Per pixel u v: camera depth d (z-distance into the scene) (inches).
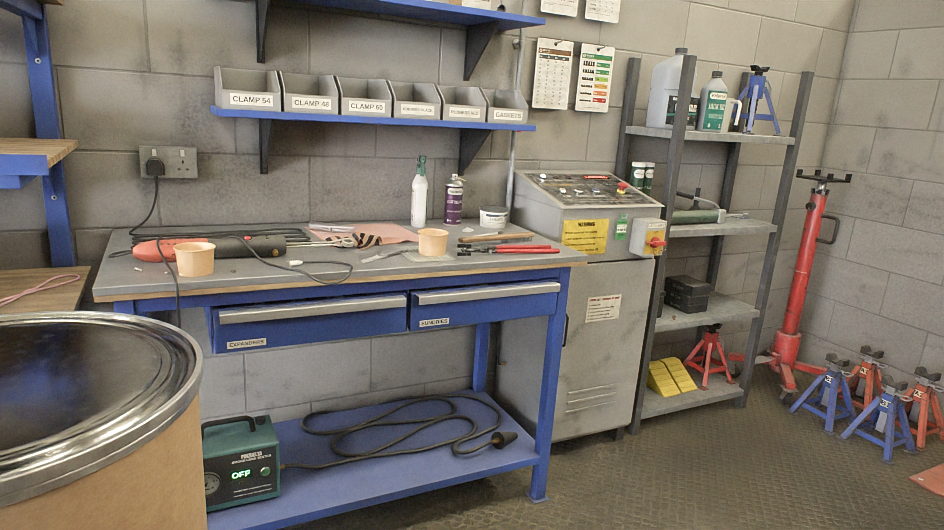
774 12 107.45
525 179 87.95
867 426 106.73
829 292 124.63
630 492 85.37
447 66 82.41
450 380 96.72
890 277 113.70
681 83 86.02
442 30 80.74
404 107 70.94
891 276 113.53
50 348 37.72
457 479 74.74
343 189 80.41
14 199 64.32
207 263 54.39
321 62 74.83
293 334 59.44
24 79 61.98
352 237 69.23
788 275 129.99
